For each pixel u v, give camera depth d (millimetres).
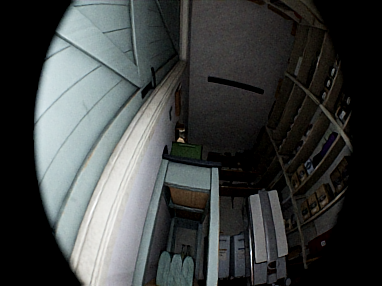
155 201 648
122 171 376
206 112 2477
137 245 448
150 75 709
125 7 327
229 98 2214
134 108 569
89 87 266
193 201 973
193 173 816
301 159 1151
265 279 532
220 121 2562
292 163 1216
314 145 973
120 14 315
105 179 331
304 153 1080
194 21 1492
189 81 2125
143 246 466
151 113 622
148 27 576
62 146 176
